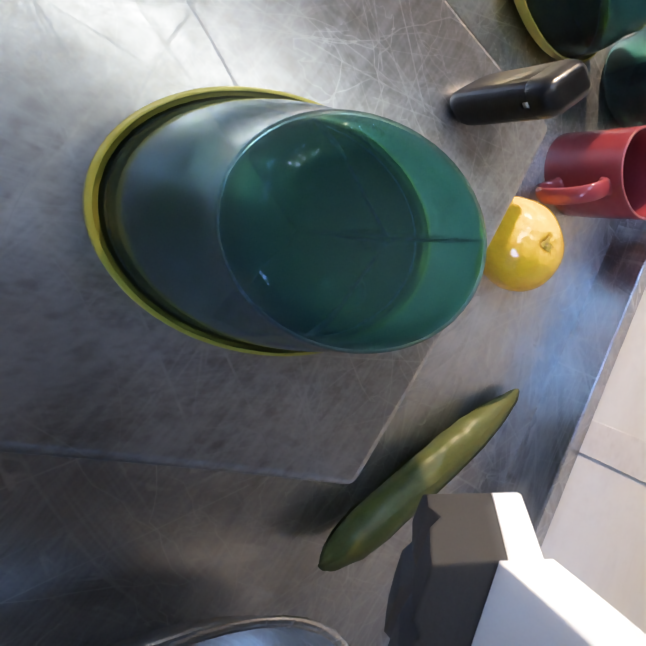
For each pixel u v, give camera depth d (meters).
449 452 0.386
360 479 0.370
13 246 0.186
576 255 0.516
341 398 0.266
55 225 0.191
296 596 0.353
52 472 0.264
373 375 0.276
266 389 0.240
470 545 0.066
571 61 0.252
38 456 0.260
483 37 0.399
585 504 0.460
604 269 0.544
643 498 0.434
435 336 0.302
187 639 0.244
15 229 0.186
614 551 0.427
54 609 0.275
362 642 0.396
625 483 0.449
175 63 0.207
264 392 0.240
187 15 0.208
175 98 0.191
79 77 0.192
